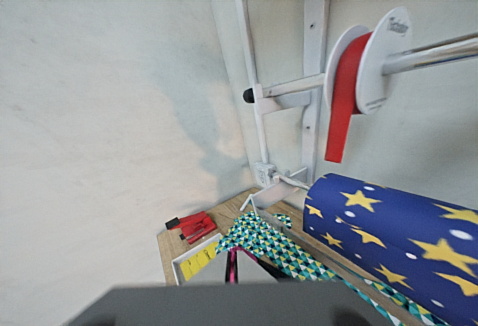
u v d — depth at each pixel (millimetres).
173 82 347
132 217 415
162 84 337
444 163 181
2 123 241
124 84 302
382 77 111
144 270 506
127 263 461
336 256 316
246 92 218
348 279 166
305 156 326
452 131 164
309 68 229
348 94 110
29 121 255
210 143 460
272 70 297
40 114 258
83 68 265
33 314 372
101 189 350
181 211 497
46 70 245
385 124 205
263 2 245
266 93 195
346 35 102
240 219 458
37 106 253
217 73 392
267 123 387
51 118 267
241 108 440
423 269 130
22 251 314
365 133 229
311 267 302
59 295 388
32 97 247
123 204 389
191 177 469
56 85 256
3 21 209
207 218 438
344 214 173
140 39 290
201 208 540
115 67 286
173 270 343
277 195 311
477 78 138
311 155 312
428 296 138
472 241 110
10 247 302
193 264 343
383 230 146
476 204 179
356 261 190
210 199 547
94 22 253
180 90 361
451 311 129
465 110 151
